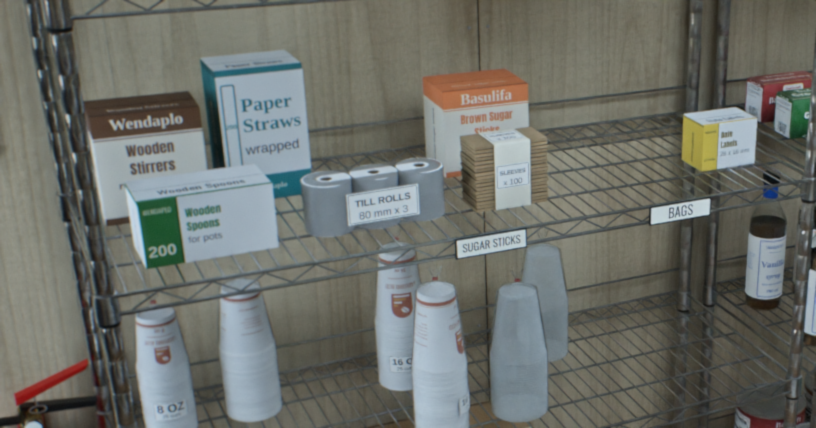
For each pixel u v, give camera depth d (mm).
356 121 2237
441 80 2139
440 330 2063
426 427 2133
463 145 2003
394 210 1926
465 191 2034
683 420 2284
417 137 2307
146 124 1862
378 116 2254
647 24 2458
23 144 1979
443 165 2140
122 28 1987
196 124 1898
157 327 2024
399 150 2274
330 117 2210
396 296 2208
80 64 1976
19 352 2096
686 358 2781
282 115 1977
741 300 2850
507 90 2134
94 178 1619
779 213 2809
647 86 2512
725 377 2915
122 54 2001
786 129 2418
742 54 2597
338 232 1893
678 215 2100
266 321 2128
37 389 2025
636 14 2438
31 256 2048
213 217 1782
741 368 2929
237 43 2084
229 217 1794
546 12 2341
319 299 2331
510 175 2007
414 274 2217
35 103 1965
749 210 2763
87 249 1651
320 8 2130
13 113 1955
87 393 2179
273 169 2001
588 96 2453
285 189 2024
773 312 2640
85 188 1614
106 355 1715
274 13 2095
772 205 2790
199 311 2224
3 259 2028
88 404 2077
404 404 2508
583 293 2624
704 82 2576
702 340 2521
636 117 2500
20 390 2033
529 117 2406
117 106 1871
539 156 2026
